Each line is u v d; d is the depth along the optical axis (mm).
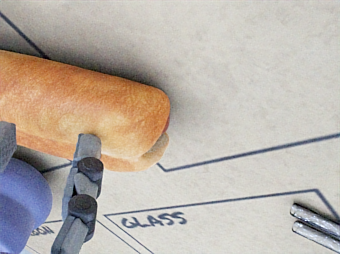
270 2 181
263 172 279
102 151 231
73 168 192
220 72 222
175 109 259
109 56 243
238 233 361
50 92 223
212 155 284
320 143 238
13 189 343
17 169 350
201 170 303
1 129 204
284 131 241
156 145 247
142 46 227
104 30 228
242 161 278
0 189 340
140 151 224
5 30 257
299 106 222
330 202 279
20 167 354
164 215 383
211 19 198
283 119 234
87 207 172
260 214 323
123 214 414
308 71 202
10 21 249
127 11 212
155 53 228
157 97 226
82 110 218
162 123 227
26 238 351
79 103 218
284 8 181
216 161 288
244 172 287
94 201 176
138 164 234
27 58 239
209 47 212
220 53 212
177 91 246
